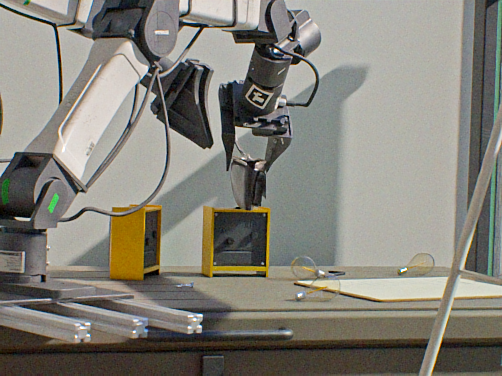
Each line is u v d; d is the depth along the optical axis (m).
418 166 2.571
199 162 2.455
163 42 1.838
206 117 2.197
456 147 2.591
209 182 2.462
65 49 2.379
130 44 1.810
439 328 1.545
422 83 2.565
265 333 1.794
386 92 2.546
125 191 2.421
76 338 1.487
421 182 2.575
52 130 1.757
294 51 2.097
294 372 1.859
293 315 1.841
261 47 2.060
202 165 2.457
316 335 1.850
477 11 2.514
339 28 2.515
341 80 2.521
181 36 2.434
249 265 2.208
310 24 2.119
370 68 2.535
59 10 2.125
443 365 1.919
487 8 2.486
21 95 2.362
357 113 2.533
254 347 1.848
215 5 1.947
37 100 2.370
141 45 1.820
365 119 2.538
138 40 1.817
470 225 1.549
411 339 1.889
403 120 2.558
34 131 2.371
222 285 2.078
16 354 1.755
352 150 2.534
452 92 2.583
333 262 2.534
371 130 2.542
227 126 2.125
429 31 2.564
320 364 1.869
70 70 2.383
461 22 2.581
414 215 2.574
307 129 2.508
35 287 1.661
